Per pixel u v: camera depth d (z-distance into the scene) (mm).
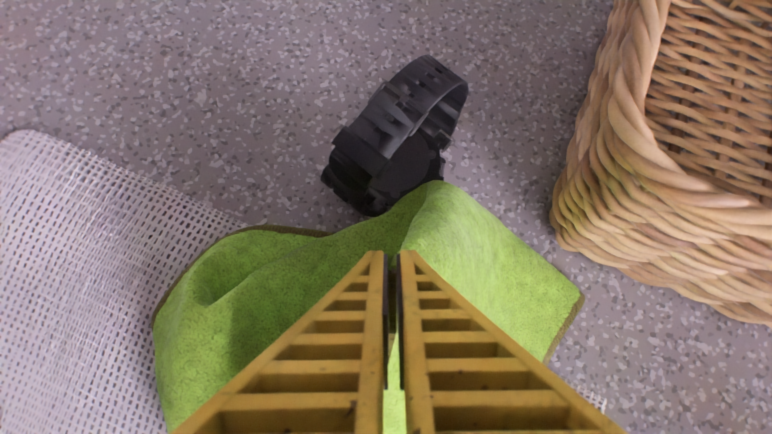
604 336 259
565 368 252
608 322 261
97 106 278
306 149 280
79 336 236
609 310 264
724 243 190
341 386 85
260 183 271
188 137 277
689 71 310
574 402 75
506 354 90
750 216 164
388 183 260
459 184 280
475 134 291
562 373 251
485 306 210
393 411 172
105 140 272
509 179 284
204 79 289
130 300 246
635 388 252
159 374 218
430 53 307
